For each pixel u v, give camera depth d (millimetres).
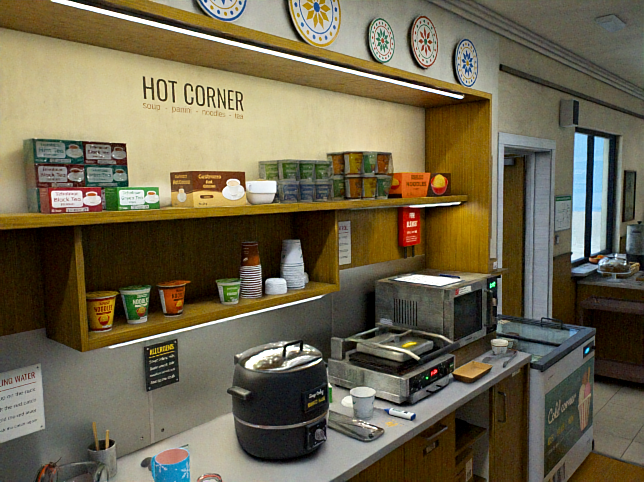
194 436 1901
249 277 1923
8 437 1512
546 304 4704
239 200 1816
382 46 2688
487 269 2871
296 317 2351
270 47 1689
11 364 1510
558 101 4648
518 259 4791
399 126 2864
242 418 1703
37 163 1438
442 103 2885
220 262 2028
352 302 2640
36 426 1565
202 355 1989
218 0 1944
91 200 1424
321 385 1722
